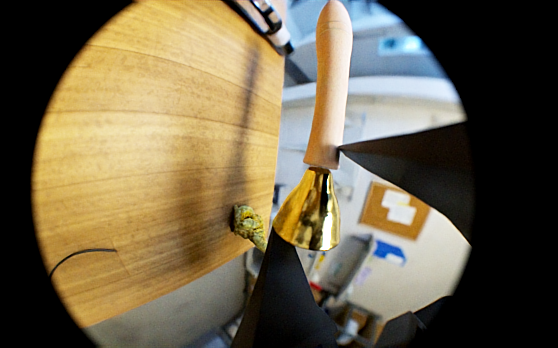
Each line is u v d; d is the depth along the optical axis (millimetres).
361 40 565
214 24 60
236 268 1657
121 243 61
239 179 132
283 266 63
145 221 73
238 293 1908
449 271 385
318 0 721
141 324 705
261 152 146
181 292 1043
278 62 124
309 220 62
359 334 842
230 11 61
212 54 72
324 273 1342
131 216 65
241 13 68
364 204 985
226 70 85
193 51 62
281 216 75
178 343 1089
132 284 68
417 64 481
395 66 663
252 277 1762
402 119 630
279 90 140
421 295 538
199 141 91
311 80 1496
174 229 92
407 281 669
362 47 636
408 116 589
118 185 56
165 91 61
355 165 911
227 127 105
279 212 80
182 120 76
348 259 1127
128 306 64
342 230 1161
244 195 143
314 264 907
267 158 157
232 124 108
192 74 69
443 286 397
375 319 793
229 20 65
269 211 192
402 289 692
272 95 134
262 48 101
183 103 73
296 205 68
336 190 1163
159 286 87
